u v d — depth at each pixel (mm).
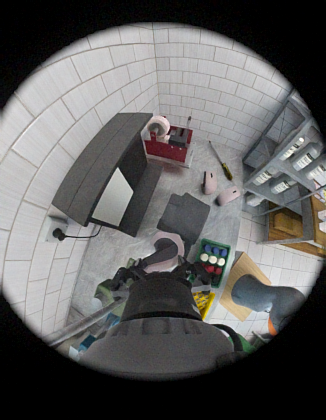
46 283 268
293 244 849
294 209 1050
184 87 574
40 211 244
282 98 284
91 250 507
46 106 152
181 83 551
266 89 310
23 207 186
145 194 567
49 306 261
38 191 226
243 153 884
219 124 749
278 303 197
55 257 322
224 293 511
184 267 149
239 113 575
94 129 351
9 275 128
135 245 504
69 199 230
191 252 470
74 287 445
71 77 159
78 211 216
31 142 162
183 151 546
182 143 498
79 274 462
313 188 384
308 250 737
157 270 201
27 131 139
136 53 280
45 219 263
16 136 118
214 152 656
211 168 613
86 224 211
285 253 1018
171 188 589
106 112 363
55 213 304
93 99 275
